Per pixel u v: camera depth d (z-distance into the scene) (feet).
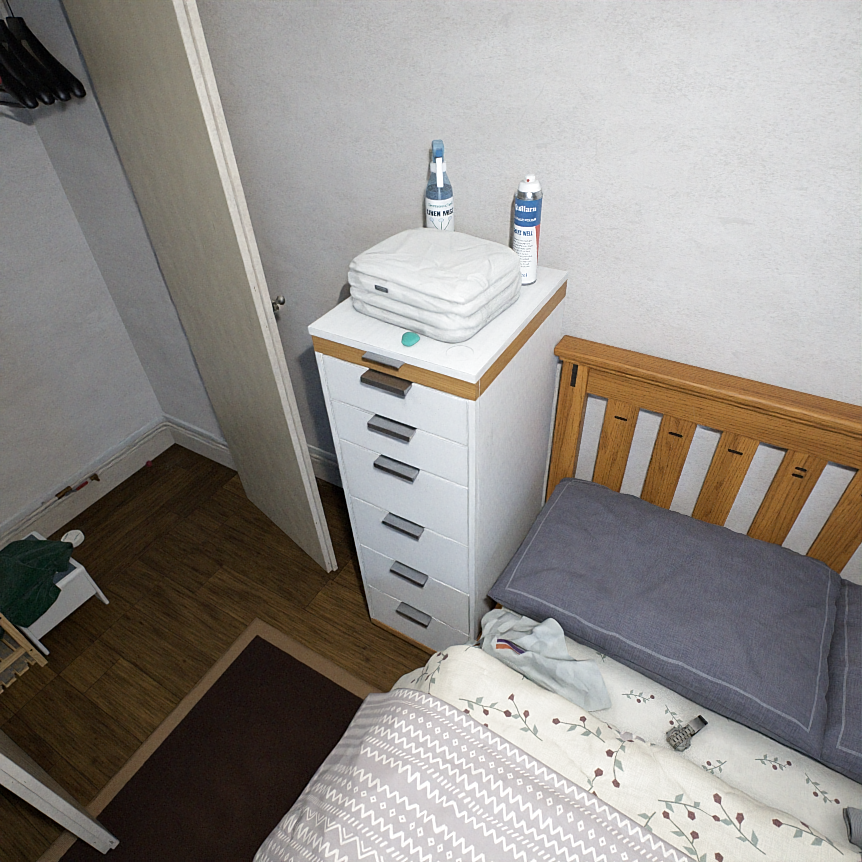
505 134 4.295
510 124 4.234
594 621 4.223
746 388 4.256
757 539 4.707
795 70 3.252
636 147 3.894
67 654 6.628
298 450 5.943
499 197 4.610
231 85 5.325
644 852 3.144
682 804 3.412
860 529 4.456
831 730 3.633
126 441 8.609
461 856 3.173
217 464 8.967
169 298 7.063
